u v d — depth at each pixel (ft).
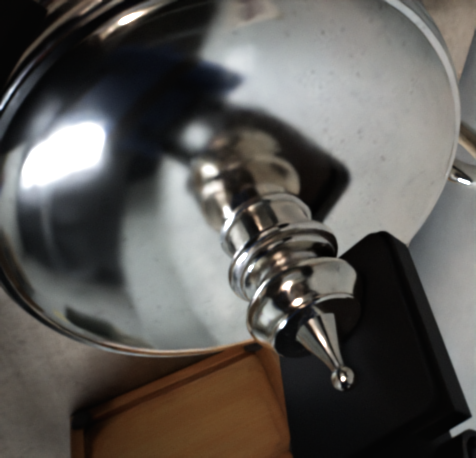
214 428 0.770
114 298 0.315
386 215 0.387
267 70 0.263
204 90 0.254
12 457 0.800
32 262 0.275
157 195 0.278
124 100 0.240
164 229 0.296
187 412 0.802
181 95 0.250
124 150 0.254
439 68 0.333
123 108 0.241
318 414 0.295
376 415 0.270
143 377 0.823
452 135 0.381
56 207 0.258
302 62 0.271
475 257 0.844
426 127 0.350
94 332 0.333
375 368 0.285
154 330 0.353
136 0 0.226
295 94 0.279
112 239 0.284
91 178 0.255
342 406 0.287
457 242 0.879
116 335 0.342
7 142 0.235
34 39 0.226
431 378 0.262
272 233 0.290
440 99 0.345
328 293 0.274
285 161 0.305
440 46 0.329
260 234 0.289
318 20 0.264
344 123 0.309
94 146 0.246
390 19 0.290
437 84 0.336
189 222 0.301
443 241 0.914
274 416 0.773
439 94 0.342
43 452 0.831
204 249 0.321
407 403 0.261
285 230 0.293
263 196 0.315
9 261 0.273
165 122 0.254
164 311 0.342
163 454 0.742
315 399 0.302
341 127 0.309
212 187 0.292
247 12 0.244
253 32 0.250
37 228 0.262
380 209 0.378
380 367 0.283
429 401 0.254
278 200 0.318
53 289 0.292
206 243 0.318
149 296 0.326
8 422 0.740
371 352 0.292
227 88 0.259
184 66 0.243
